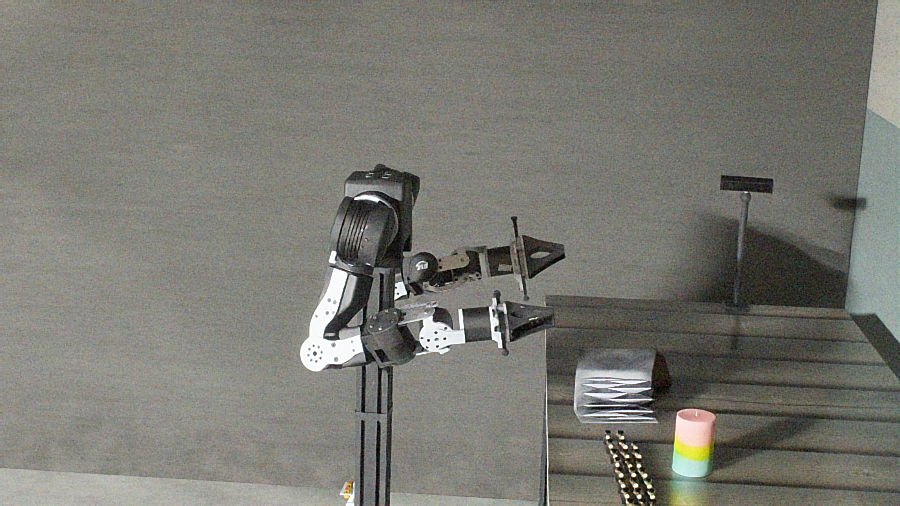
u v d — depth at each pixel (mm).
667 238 3851
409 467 4081
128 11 3811
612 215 3847
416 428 4049
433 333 2230
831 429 2575
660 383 2757
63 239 3989
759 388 2786
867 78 3701
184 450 4124
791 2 3667
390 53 3783
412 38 3768
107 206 3954
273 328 4007
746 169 3786
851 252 3817
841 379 2857
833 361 2972
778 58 3706
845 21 3668
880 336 3449
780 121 3747
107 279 4009
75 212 3966
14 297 4045
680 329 3164
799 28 3682
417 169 3857
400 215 2420
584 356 2587
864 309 3632
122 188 3938
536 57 3755
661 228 3845
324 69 3808
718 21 3694
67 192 3953
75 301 4034
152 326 4034
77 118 3897
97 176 3935
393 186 2419
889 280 3388
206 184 3915
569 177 3830
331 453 4090
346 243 2294
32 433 4149
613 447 2450
